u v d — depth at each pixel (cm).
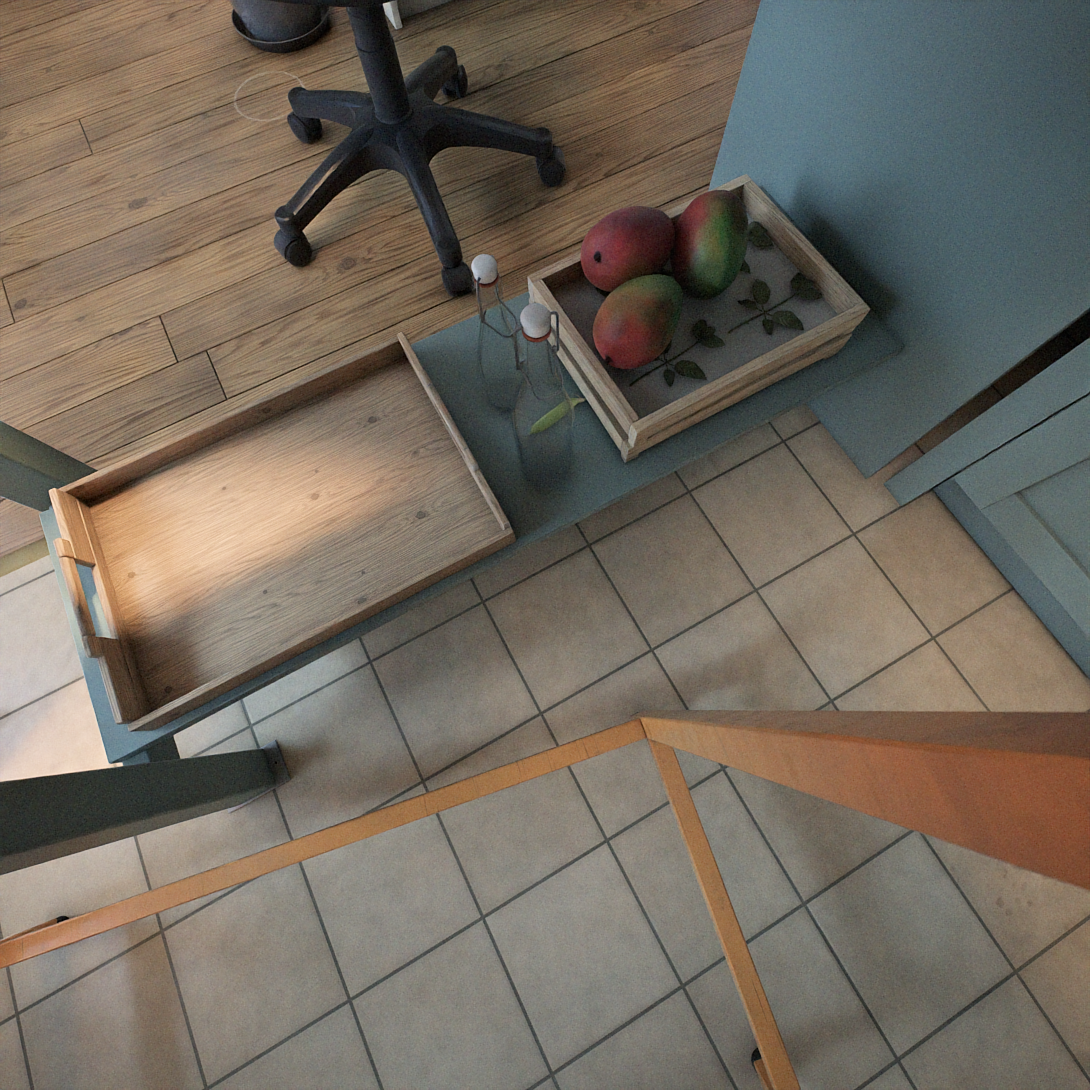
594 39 124.5
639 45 123.8
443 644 83.7
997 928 71.6
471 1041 68.7
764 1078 62.9
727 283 62.3
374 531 64.5
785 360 64.2
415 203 110.5
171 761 60.3
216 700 59.5
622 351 58.6
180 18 128.6
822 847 74.7
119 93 121.3
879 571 86.2
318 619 61.5
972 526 86.3
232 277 105.5
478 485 64.9
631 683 81.6
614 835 75.5
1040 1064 67.3
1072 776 10.0
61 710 81.5
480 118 99.3
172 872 74.9
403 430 68.5
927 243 63.0
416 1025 69.3
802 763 22.2
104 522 65.3
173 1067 68.3
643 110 117.5
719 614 84.5
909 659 82.1
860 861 74.2
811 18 62.6
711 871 62.3
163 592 62.6
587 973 70.7
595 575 86.7
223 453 67.9
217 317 102.7
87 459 94.1
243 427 68.5
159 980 71.1
